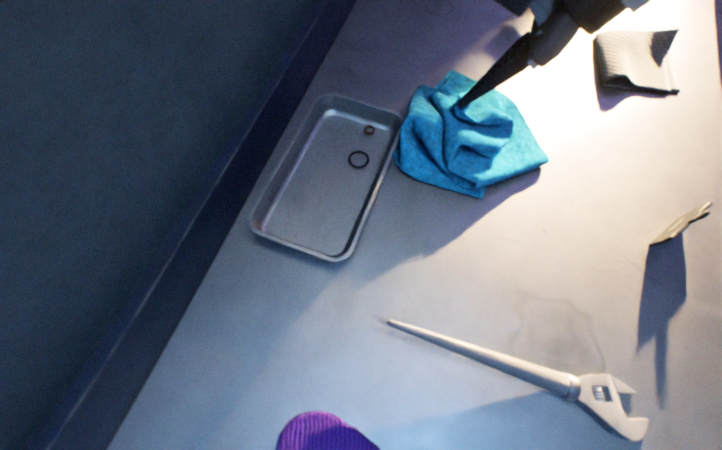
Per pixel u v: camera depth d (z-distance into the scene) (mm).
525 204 462
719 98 553
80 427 288
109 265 306
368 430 344
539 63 324
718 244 445
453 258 426
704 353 388
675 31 576
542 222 451
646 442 349
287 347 375
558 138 513
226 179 385
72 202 255
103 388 298
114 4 242
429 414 352
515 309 401
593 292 413
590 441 347
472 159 464
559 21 314
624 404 363
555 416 355
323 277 410
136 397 348
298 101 517
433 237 437
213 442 336
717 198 475
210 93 367
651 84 557
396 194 462
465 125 457
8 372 253
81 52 230
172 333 375
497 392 363
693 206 469
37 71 211
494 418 352
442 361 374
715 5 2114
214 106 380
